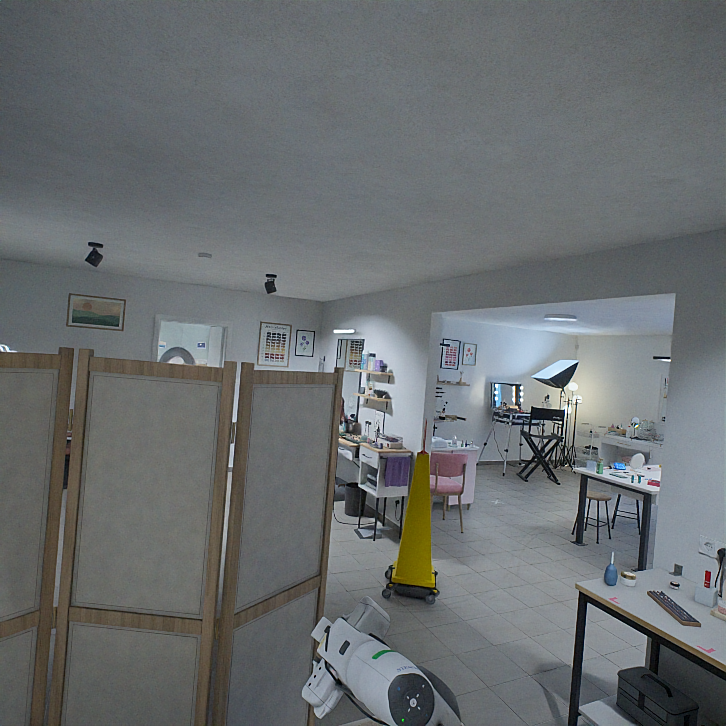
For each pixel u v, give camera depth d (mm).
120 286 6107
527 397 9107
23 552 1301
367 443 4921
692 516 2447
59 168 2340
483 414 8671
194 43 1279
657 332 7726
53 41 1322
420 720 683
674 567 2503
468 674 2747
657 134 1551
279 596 1533
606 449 8424
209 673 1350
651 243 2747
